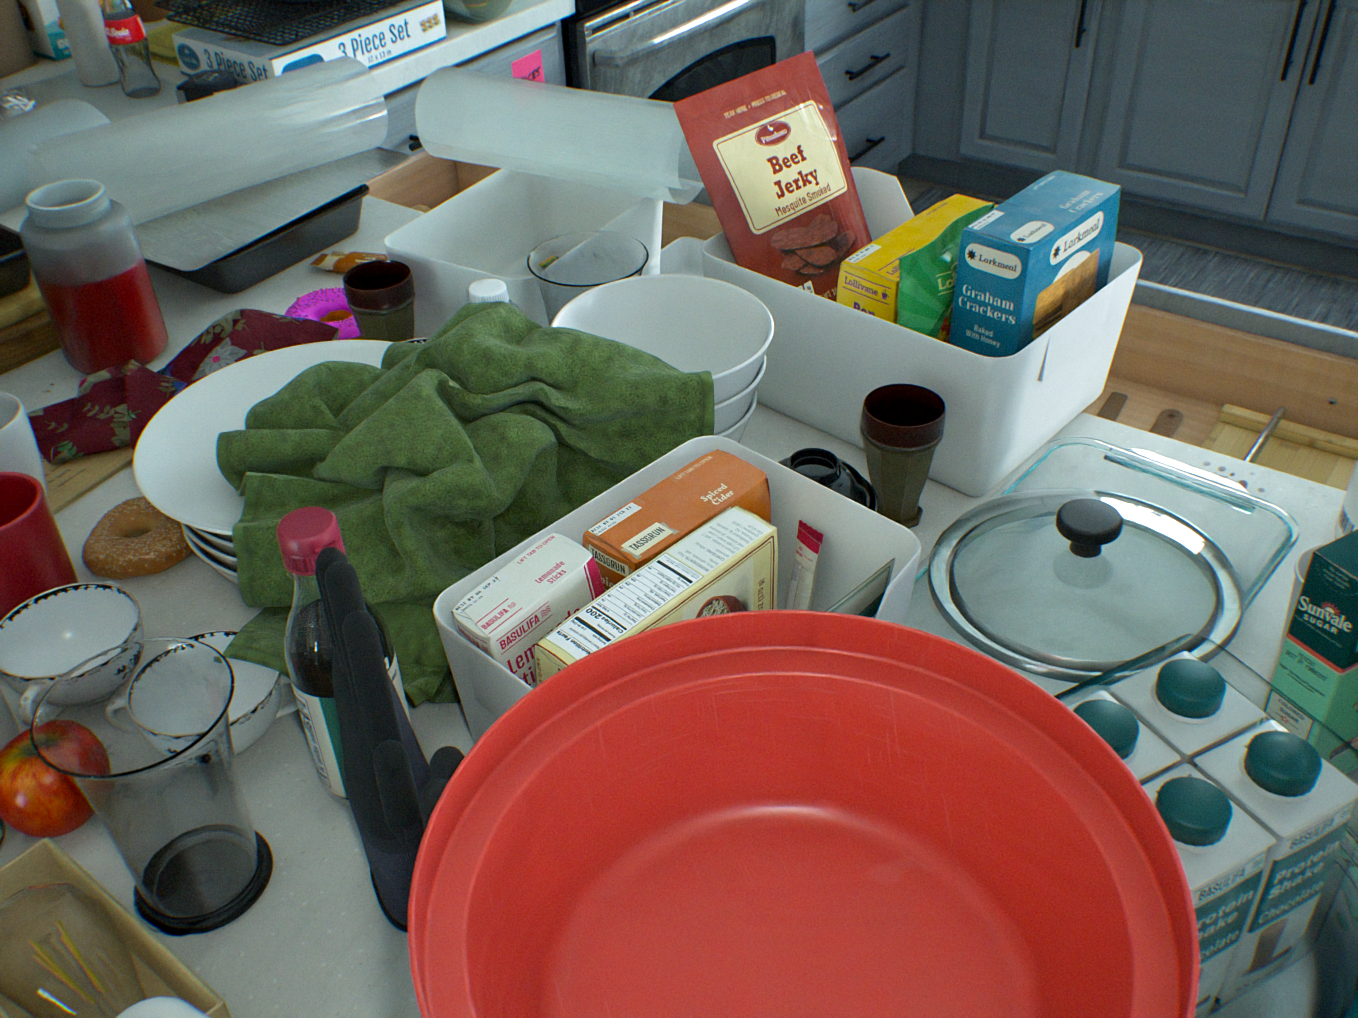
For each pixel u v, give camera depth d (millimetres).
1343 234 3100
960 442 1034
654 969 473
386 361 1042
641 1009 460
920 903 491
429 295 1227
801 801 525
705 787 520
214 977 735
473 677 754
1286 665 771
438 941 417
